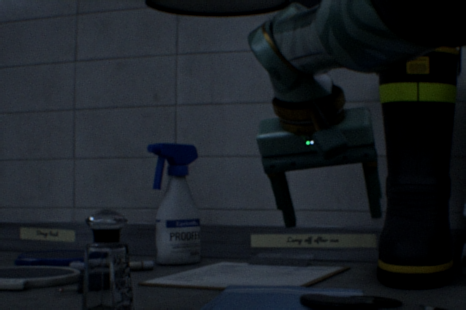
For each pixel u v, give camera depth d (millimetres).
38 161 1601
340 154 711
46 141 1592
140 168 1543
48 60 1575
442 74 1204
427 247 1072
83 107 1564
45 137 1591
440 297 1005
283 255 1364
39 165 1600
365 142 765
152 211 1545
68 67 1565
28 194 1613
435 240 1085
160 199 1538
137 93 1532
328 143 692
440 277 1087
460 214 1400
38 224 1588
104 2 1534
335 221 1457
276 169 791
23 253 1419
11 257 1476
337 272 1247
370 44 497
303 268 1290
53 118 1583
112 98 1546
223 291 1037
